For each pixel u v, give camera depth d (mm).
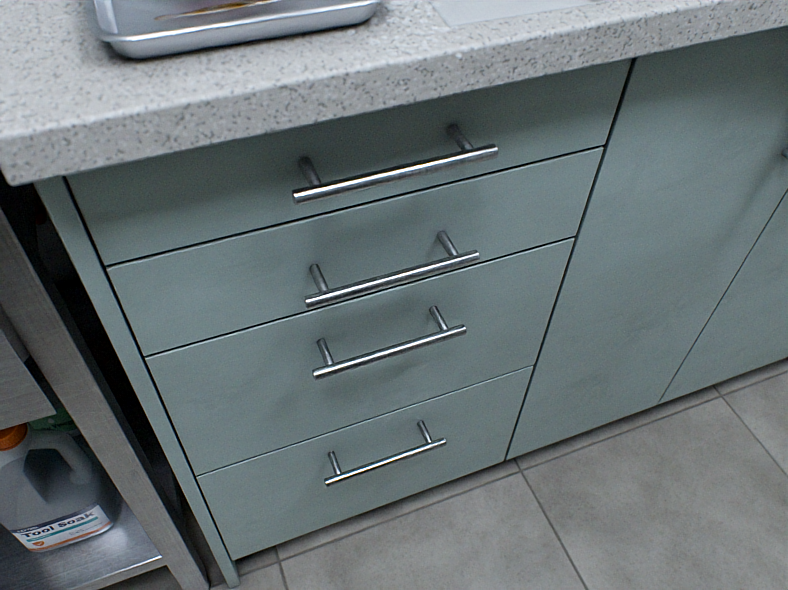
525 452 1156
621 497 1220
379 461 884
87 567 923
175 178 499
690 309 989
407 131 549
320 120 461
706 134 700
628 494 1224
